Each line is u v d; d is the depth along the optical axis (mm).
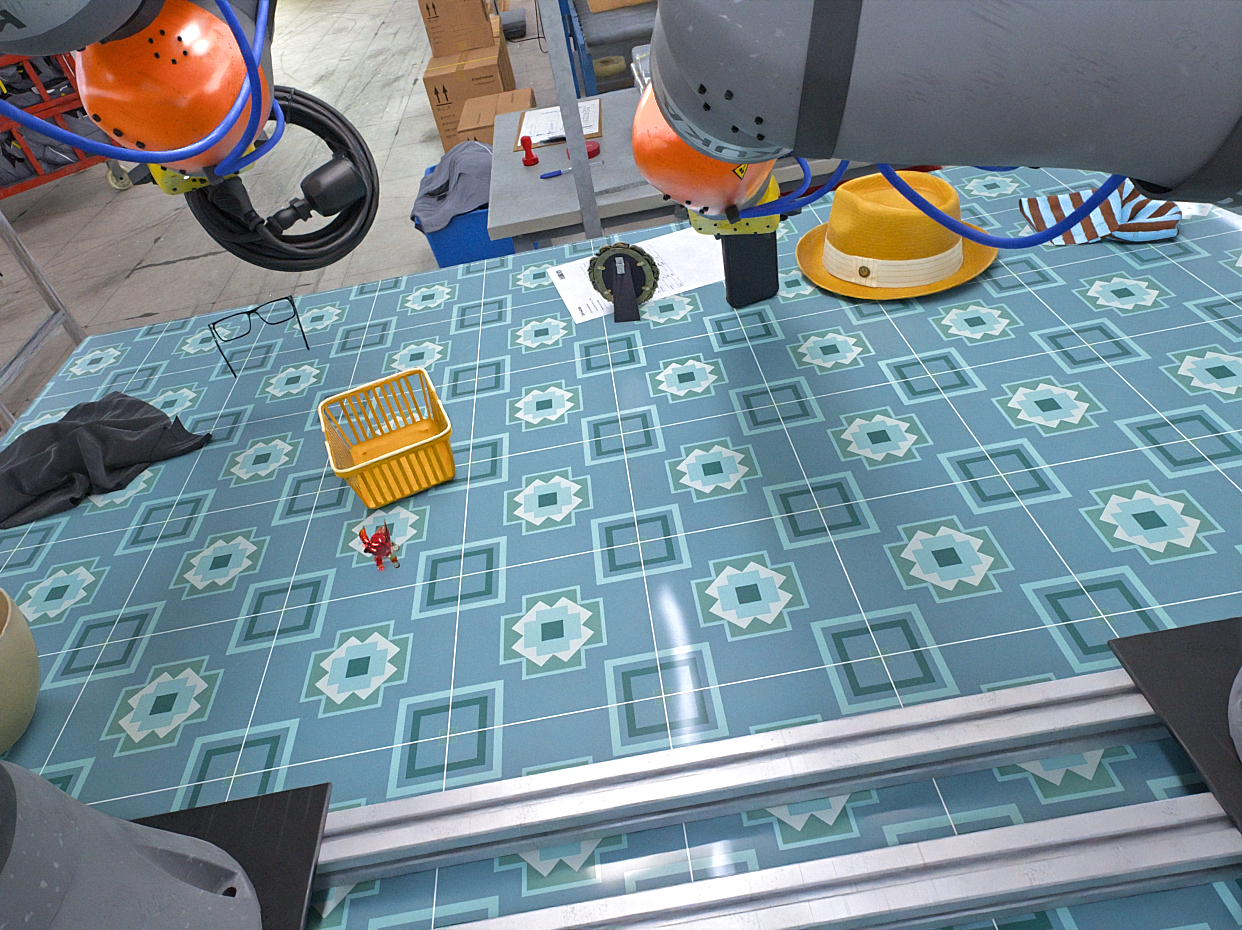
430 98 4340
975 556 785
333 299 1453
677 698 717
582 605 816
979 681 684
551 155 2025
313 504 1011
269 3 658
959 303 1124
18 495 1092
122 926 478
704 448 974
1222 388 910
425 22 4469
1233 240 1134
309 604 879
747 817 628
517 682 758
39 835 440
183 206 4559
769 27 316
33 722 815
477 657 788
